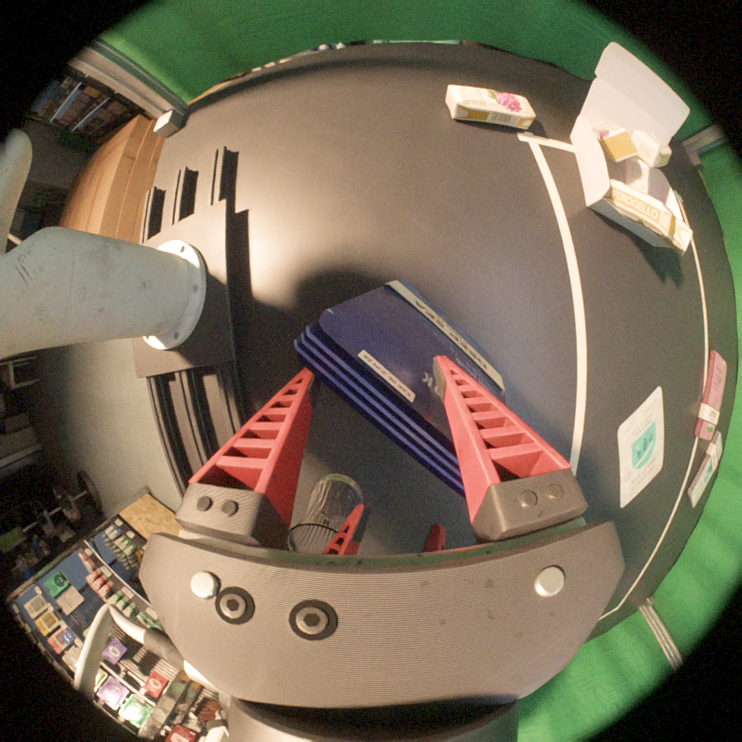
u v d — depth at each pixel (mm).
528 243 227
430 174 227
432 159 224
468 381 95
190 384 272
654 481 239
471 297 243
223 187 242
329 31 157
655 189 147
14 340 52
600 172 152
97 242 112
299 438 87
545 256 227
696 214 142
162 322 214
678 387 215
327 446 280
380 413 104
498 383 190
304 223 249
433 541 108
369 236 245
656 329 213
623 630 253
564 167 201
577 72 127
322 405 274
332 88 214
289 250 255
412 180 231
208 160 245
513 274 235
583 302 228
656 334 214
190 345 253
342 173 236
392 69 199
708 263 158
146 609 575
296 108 224
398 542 291
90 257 106
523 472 65
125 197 683
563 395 245
